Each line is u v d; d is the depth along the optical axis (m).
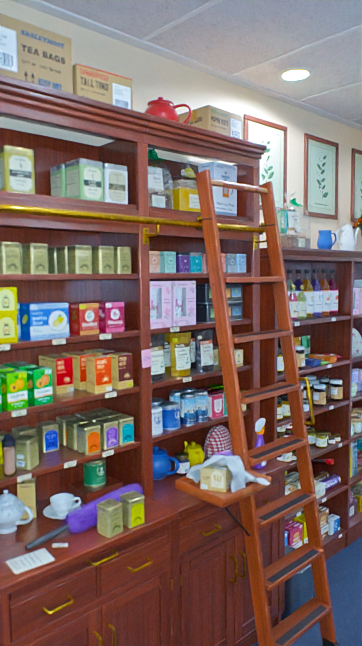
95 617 1.819
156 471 2.331
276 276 2.362
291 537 3.014
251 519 2.086
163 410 2.300
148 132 2.045
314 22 2.196
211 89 2.741
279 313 2.435
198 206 2.383
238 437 2.107
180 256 2.265
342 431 3.373
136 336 2.143
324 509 3.271
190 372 2.382
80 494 2.125
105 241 2.256
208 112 2.357
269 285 2.744
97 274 1.960
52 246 2.125
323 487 3.216
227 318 2.114
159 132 2.079
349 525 3.455
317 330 3.458
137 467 2.198
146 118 1.997
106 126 1.927
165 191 2.271
